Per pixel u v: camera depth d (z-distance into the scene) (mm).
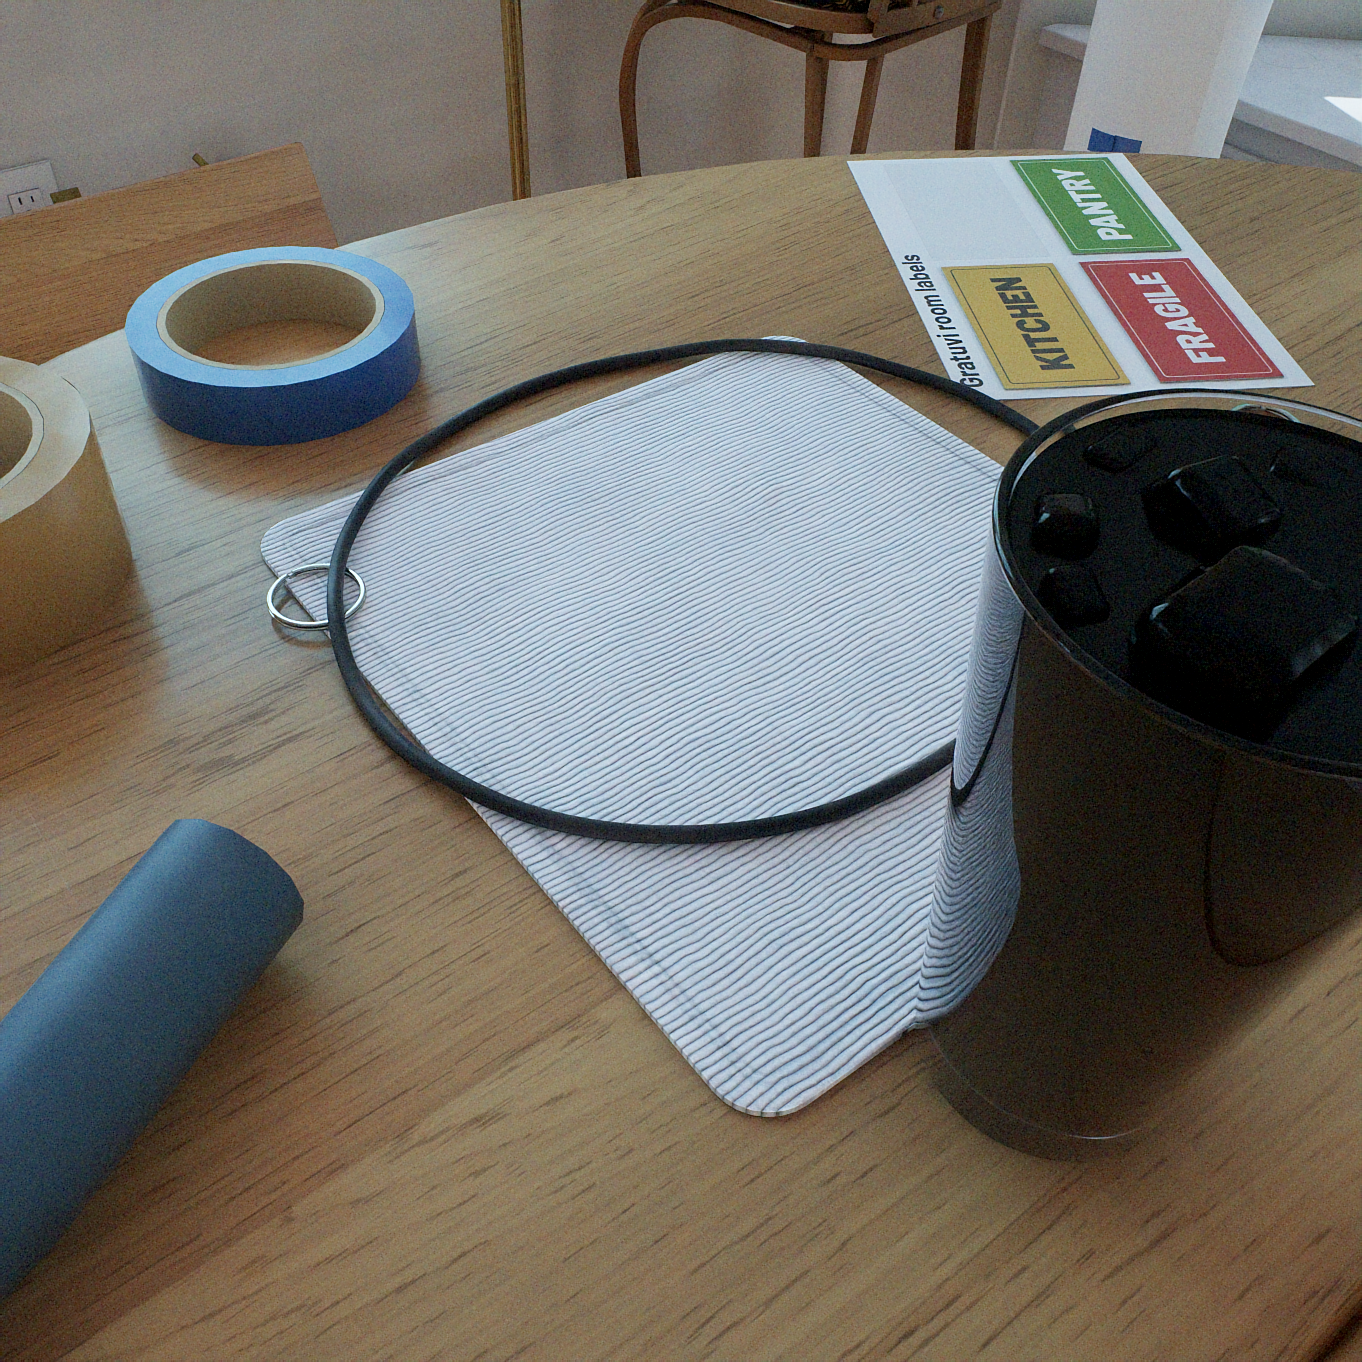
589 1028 317
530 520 452
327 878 347
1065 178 656
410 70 1671
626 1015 320
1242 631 188
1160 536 215
